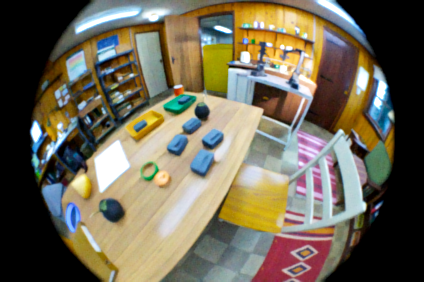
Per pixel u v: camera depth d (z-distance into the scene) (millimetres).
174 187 353
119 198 292
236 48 1733
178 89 841
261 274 337
